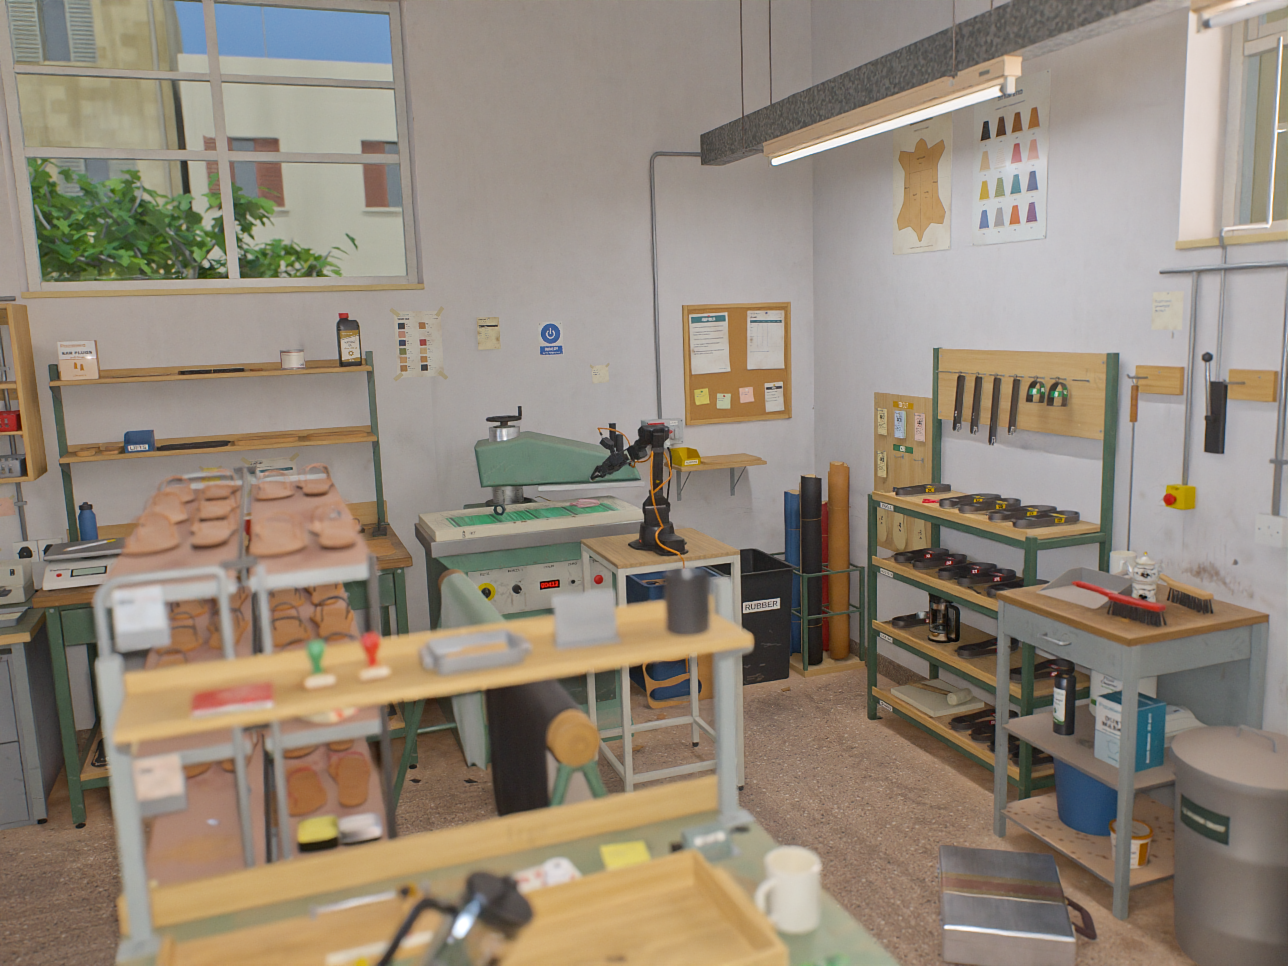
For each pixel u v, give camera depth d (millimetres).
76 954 3022
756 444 5417
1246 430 3098
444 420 4832
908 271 4614
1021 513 3754
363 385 4683
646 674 4770
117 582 1629
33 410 4125
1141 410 3461
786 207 5289
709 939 1552
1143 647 2938
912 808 3730
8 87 4204
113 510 4396
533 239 4860
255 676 1627
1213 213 3300
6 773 3776
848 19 4884
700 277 5178
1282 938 2669
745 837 1860
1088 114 3564
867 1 4728
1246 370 3057
